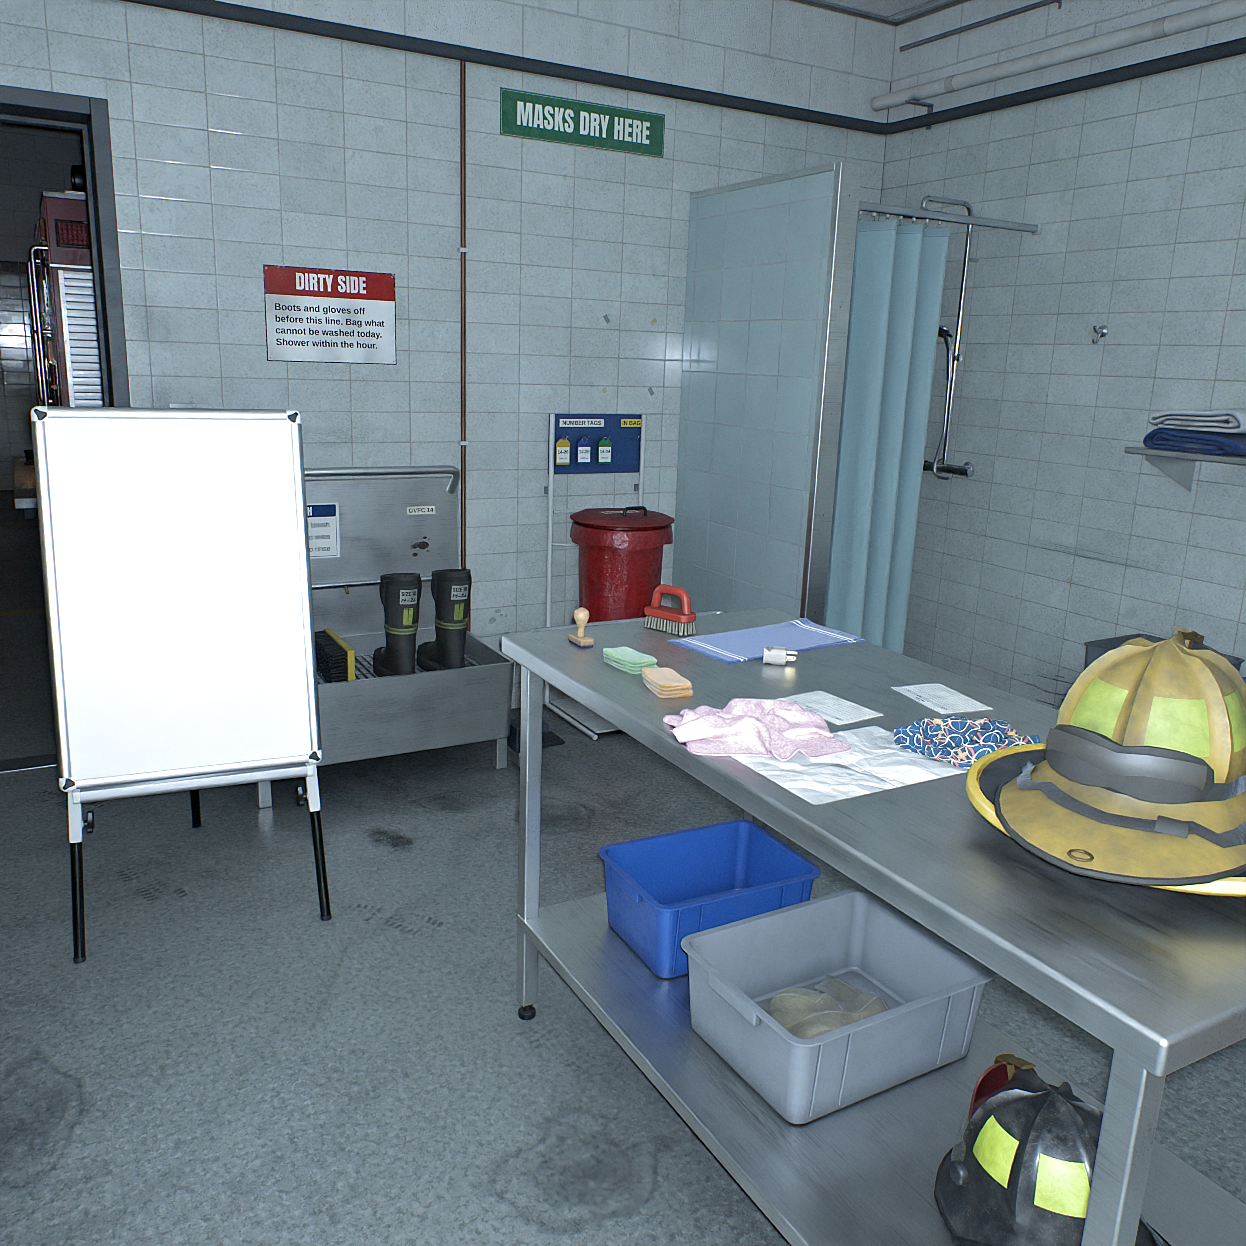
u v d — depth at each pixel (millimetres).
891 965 2073
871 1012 1933
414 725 3567
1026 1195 1427
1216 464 3530
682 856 2373
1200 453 3299
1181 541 3662
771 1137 1684
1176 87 3537
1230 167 3407
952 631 4619
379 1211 1828
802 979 2094
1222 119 3414
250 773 2600
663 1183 1913
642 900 2115
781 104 4357
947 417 4425
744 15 4237
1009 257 4186
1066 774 1223
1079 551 4023
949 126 4390
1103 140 3786
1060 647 4136
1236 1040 990
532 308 4082
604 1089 2153
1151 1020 959
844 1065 1718
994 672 4436
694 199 4272
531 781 2230
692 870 2392
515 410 4143
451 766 3799
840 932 2127
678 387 4480
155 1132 1991
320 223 3639
